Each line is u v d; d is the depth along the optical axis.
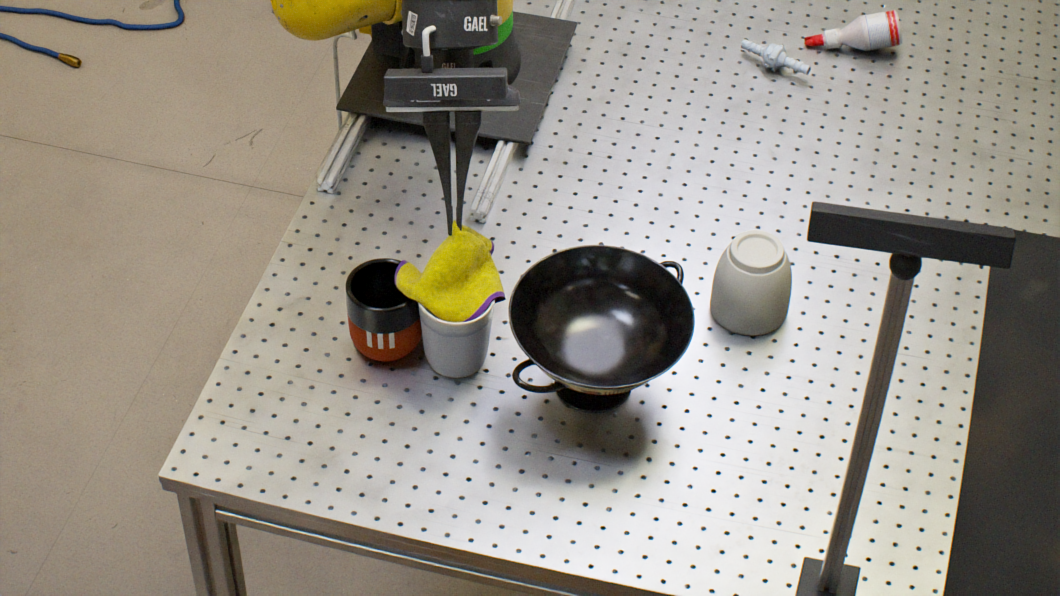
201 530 1.988
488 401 1.969
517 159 2.271
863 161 2.230
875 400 1.548
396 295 2.043
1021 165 2.205
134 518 2.996
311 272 2.137
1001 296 2.031
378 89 2.349
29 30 4.058
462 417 1.953
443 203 2.217
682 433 1.916
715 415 1.932
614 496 1.856
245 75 3.895
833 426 1.906
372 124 2.337
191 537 1.986
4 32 4.057
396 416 1.960
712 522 1.820
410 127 2.328
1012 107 2.292
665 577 1.771
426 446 1.925
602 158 2.264
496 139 2.302
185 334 3.322
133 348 3.300
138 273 3.450
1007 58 2.370
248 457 1.925
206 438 1.948
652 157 2.260
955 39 2.408
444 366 1.982
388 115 2.308
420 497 1.871
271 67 3.912
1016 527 1.773
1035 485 1.813
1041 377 1.930
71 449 3.119
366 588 2.864
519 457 1.905
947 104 2.305
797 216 2.162
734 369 1.981
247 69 3.911
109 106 3.838
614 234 2.158
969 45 2.396
